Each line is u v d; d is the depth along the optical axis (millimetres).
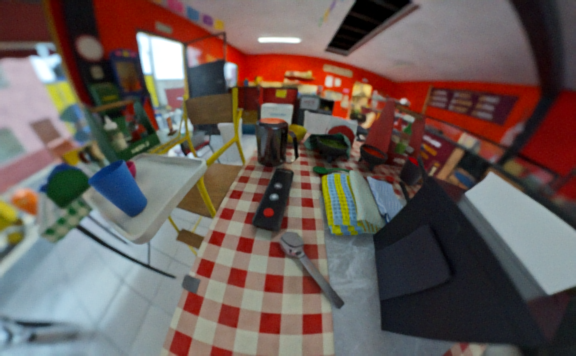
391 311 67
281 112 2166
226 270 120
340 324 75
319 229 191
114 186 80
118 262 314
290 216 209
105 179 66
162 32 688
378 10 814
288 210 219
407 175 315
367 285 111
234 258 136
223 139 1373
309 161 370
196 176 224
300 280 123
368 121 3133
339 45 2536
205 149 1880
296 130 523
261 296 102
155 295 307
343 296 103
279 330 72
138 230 103
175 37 924
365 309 86
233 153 1560
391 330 51
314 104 2077
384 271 106
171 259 526
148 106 1036
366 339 56
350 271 131
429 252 60
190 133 591
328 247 163
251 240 164
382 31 1158
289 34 2022
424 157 1341
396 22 804
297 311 91
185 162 267
